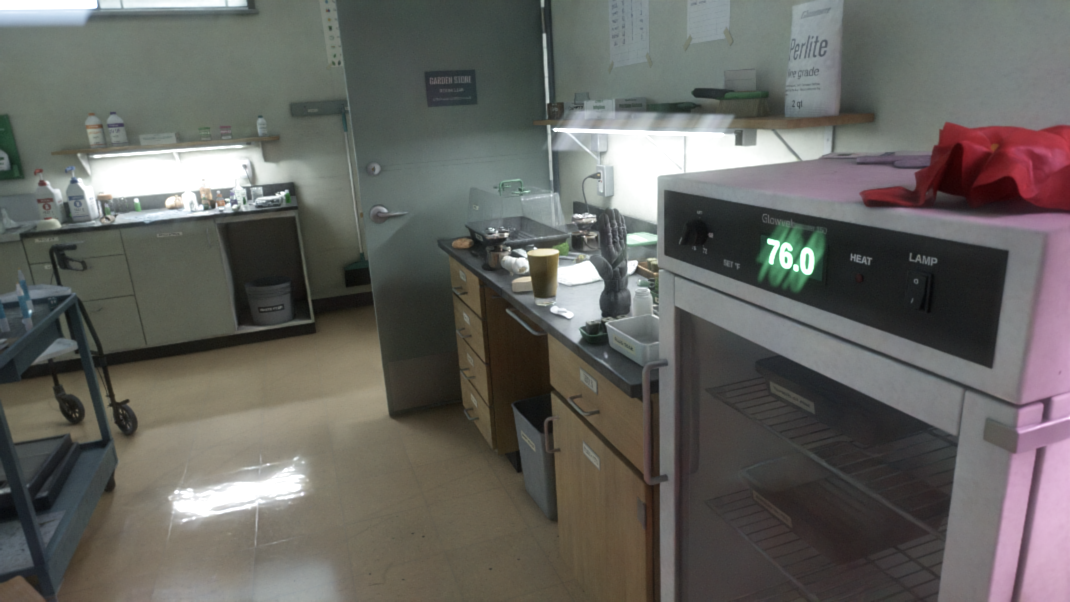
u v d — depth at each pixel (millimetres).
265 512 2573
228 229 4819
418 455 2930
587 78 2789
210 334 4368
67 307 2474
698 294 1107
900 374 746
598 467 1627
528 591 2069
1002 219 635
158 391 3821
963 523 699
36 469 2387
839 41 1395
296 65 4734
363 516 2508
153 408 3592
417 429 3171
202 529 2489
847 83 1530
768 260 919
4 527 2213
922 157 1118
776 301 922
